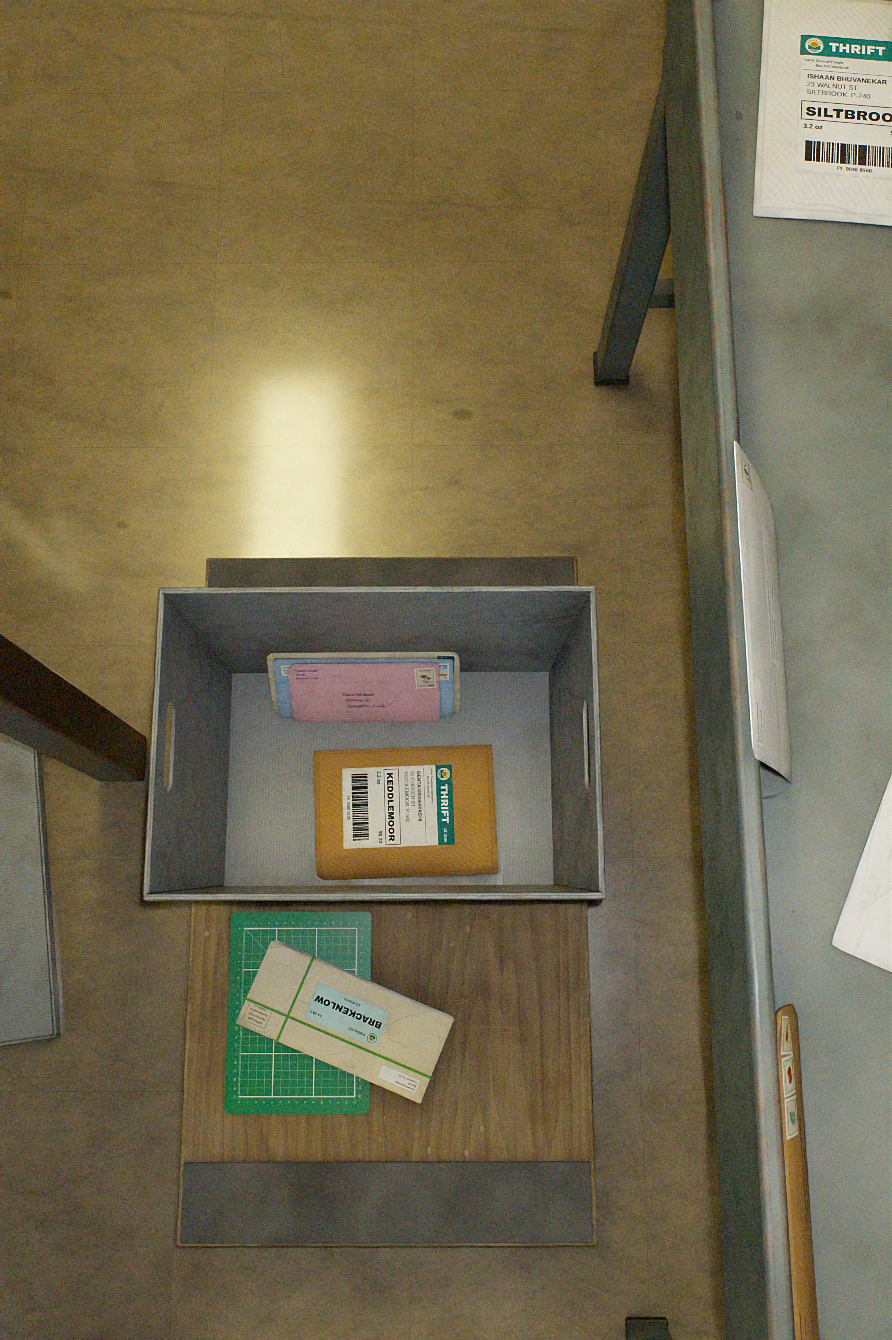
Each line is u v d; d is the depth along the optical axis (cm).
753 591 85.8
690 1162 158.1
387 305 186.0
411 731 157.2
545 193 190.2
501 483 179.4
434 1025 145.9
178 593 132.0
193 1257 156.0
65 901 166.2
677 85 105.5
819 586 98.4
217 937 152.1
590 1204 144.3
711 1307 154.3
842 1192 88.2
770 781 94.9
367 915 152.3
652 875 166.4
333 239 188.6
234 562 162.5
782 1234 76.3
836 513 99.8
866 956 91.7
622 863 166.8
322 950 151.4
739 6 110.8
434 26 197.1
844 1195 88.1
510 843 153.8
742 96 108.7
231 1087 147.8
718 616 90.2
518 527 177.8
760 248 105.3
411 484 179.5
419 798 153.7
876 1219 87.7
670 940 164.5
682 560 176.5
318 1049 145.4
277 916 152.4
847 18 108.8
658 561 176.5
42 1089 160.7
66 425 182.0
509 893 124.5
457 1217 144.0
